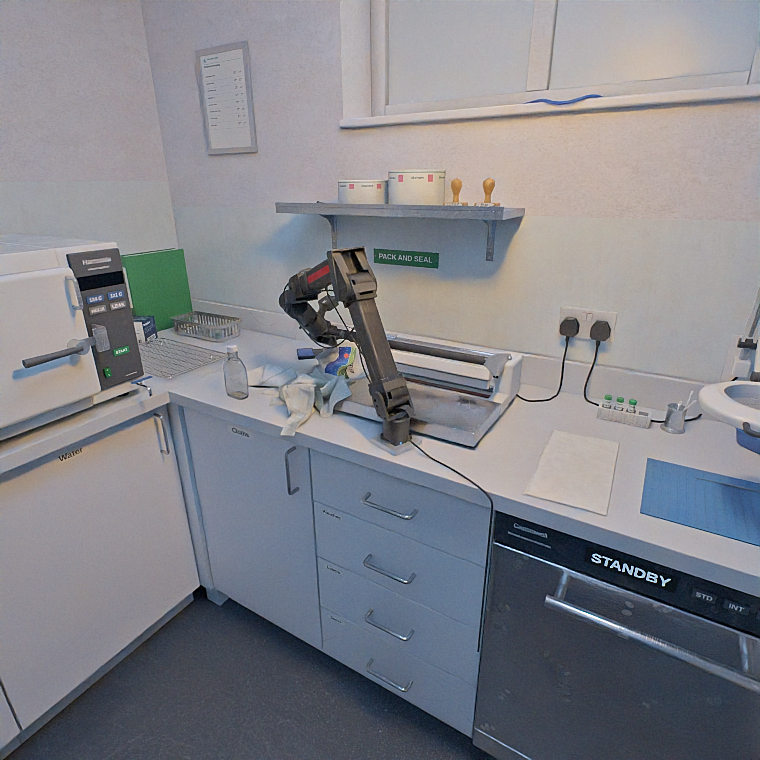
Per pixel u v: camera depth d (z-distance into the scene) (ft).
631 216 3.970
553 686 3.498
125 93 5.972
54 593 4.313
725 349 3.920
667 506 2.978
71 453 4.206
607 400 4.056
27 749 4.475
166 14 5.776
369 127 4.903
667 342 4.121
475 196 4.574
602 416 4.085
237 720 4.700
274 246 6.049
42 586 4.210
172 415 4.980
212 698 4.903
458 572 3.688
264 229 6.045
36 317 3.565
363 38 5.057
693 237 3.792
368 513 3.996
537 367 4.682
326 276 3.824
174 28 5.781
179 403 4.690
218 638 5.548
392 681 4.561
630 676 3.137
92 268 3.978
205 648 5.430
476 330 4.997
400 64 5.152
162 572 5.308
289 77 5.192
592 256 4.209
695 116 3.559
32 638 4.221
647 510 2.943
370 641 4.539
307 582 4.763
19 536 3.970
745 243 3.638
